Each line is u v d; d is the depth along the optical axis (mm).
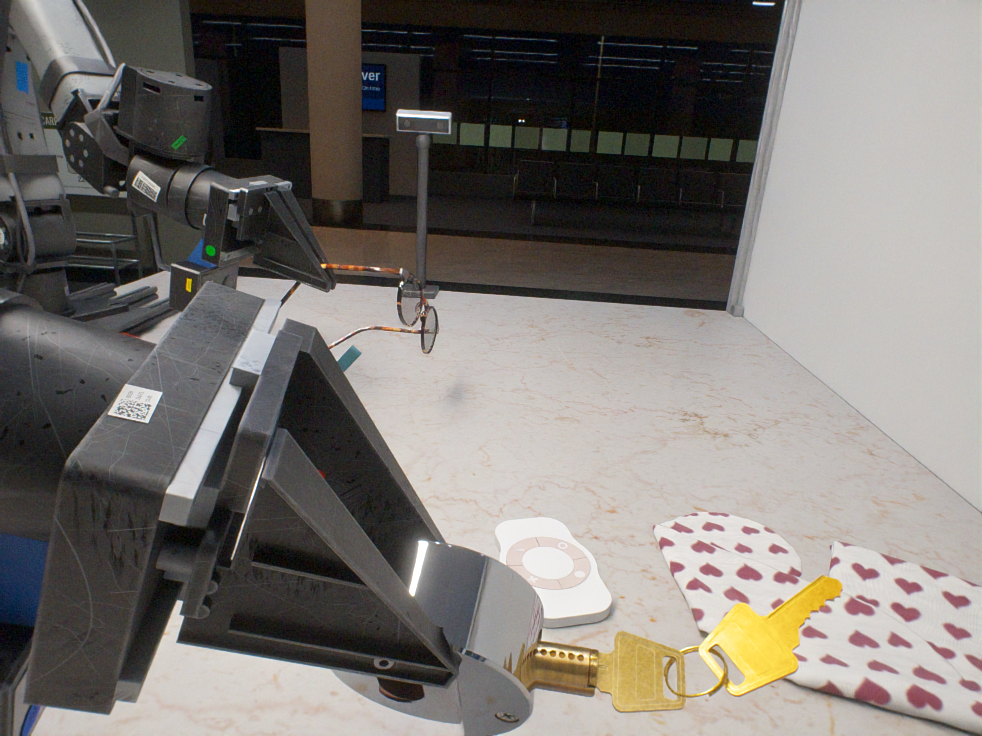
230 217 553
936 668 360
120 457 123
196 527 148
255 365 161
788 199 974
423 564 204
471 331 950
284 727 306
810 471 588
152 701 315
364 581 159
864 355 730
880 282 709
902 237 674
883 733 322
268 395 152
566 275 5798
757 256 1084
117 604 132
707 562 438
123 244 4409
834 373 795
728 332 1028
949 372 586
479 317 1027
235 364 158
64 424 143
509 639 197
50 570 126
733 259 7243
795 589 417
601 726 316
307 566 166
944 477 582
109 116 572
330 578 166
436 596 195
